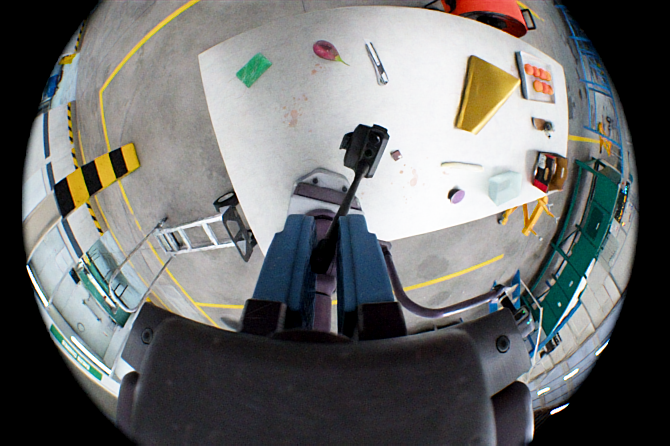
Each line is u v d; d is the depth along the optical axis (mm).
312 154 626
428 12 370
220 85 498
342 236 66
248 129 578
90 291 1997
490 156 615
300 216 76
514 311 274
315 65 491
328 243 71
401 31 424
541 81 394
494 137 576
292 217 76
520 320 211
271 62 478
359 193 693
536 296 3443
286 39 443
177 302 2633
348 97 541
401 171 654
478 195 700
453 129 576
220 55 446
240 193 685
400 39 439
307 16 405
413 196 700
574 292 1158
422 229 773
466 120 526
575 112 932
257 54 447
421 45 443
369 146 193
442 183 675
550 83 369
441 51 444
